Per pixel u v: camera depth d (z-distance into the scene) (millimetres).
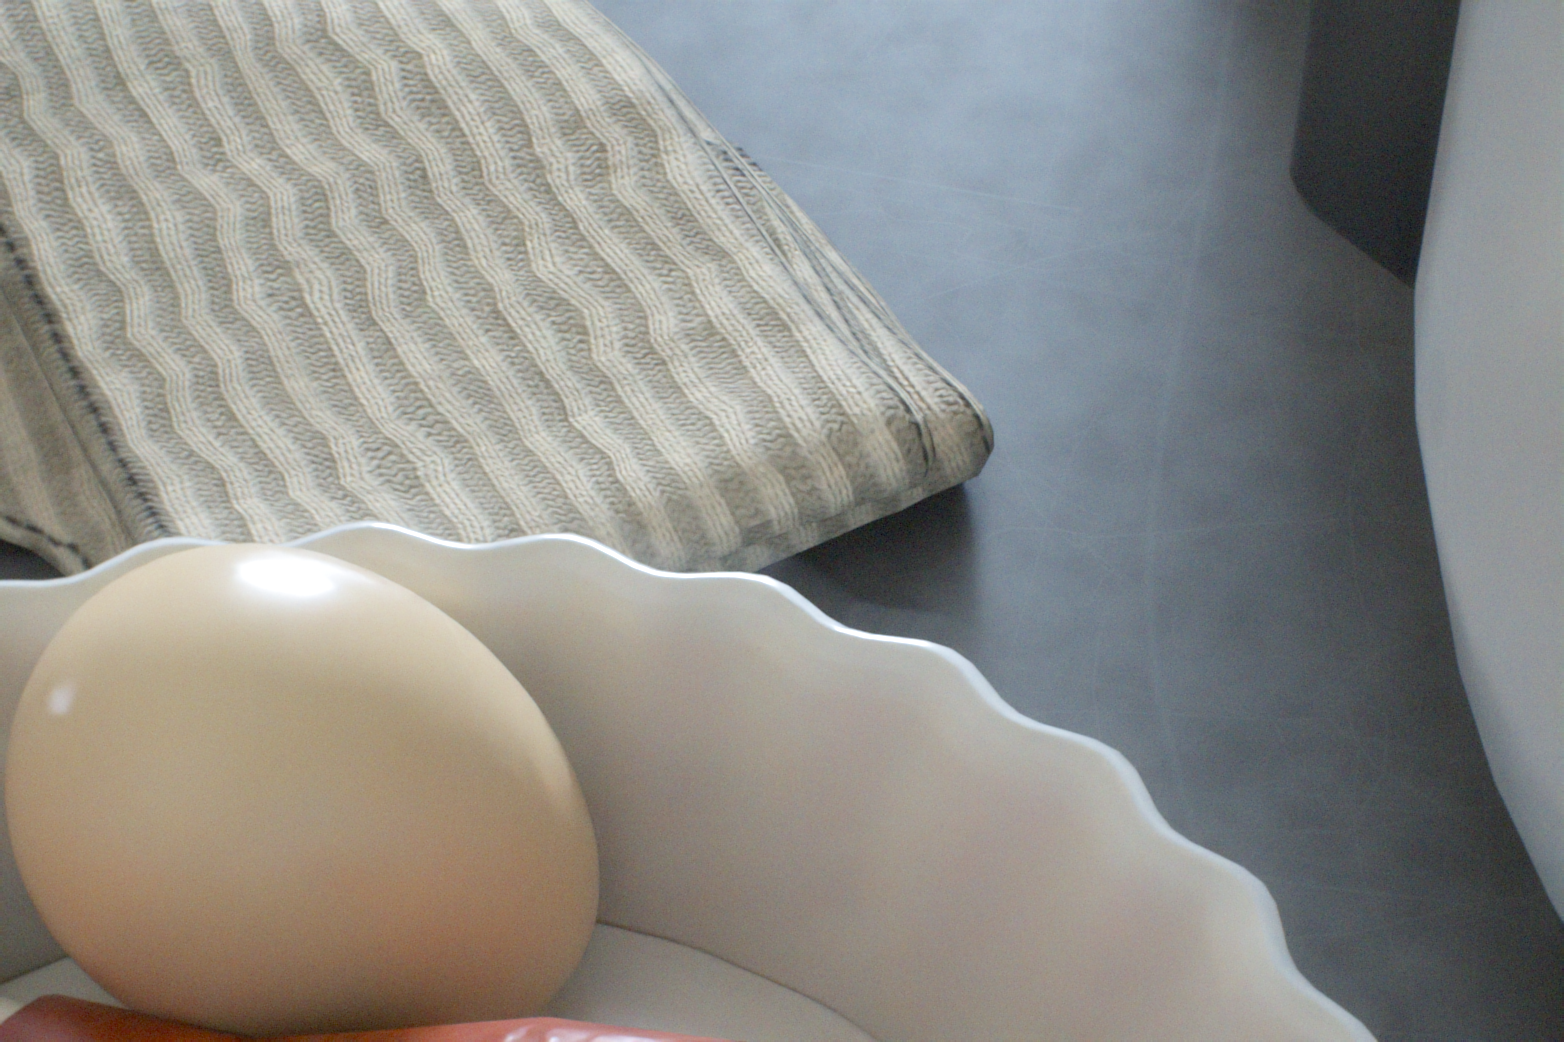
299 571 328
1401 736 388
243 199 414
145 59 428
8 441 400
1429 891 375
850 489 386
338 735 318
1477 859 378
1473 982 368
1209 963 327
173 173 417
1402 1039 364
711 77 451
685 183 417
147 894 318
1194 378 420
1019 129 446
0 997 337
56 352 399
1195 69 453
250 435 391
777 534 386
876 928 351
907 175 441
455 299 405
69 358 399
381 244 410
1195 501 408
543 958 337
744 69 452
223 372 397
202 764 316
